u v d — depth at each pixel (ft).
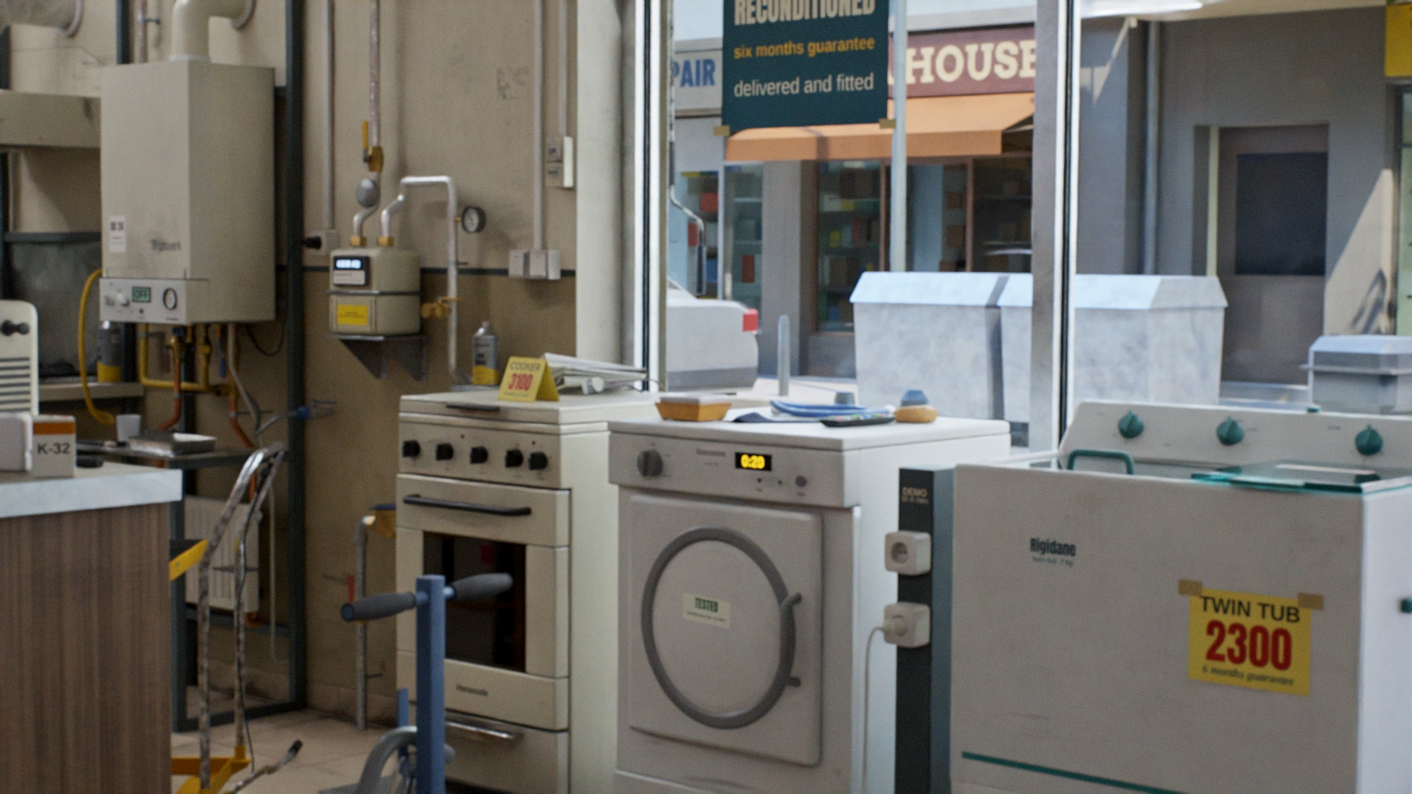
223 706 20.211
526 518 14.795
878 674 13.390
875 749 13.404
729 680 13.650
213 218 19.373
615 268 17.954
